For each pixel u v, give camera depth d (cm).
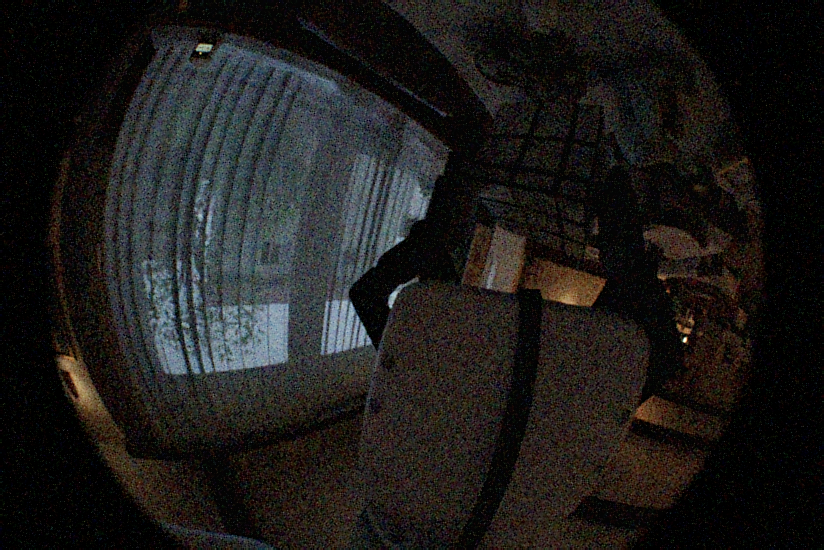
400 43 33.8
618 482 53.2
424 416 5.6
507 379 5.1
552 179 6.4
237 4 21.7
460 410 5.3
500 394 5.0
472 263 181.5
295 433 92.0
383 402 6.5
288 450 96.7
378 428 6.2
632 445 87.9
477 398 5.2
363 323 9.7
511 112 8.6
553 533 37.0
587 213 5.9
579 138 5.8
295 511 54.8
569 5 8.3
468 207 11.1
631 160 18.8
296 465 87.7
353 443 121.4
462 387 5.5
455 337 6.3
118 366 28.4
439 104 45.0
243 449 66.9
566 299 402.9
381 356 7.2
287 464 85.7
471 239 180.5
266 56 43.9
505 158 8.1
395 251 9.9
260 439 79.2
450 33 24.7
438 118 111.4
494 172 8.3
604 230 7.2
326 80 64.4
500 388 5.1
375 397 6.7
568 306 5.5
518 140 7.9
